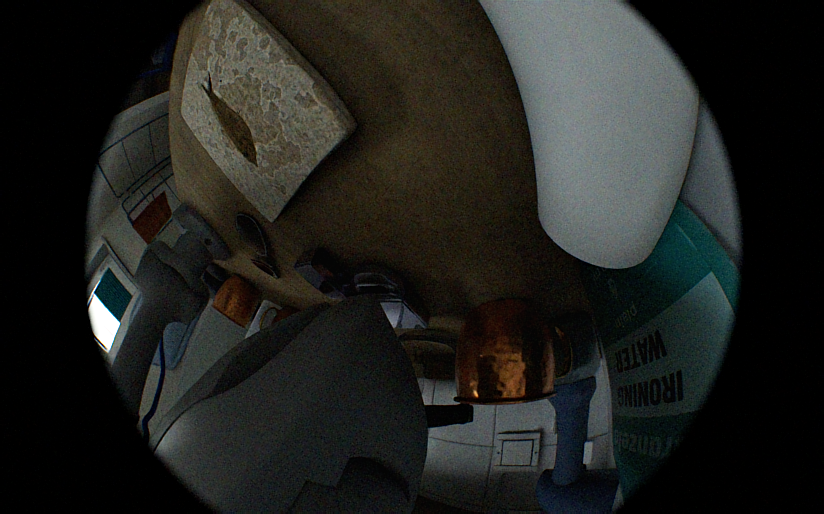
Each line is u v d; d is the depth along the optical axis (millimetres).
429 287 143
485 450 183
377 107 53
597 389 140
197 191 91
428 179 75
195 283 117
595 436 83
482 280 126
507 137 54
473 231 94
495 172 67
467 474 155
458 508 93
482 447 191
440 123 56
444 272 125
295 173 68
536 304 145
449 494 128
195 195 96
